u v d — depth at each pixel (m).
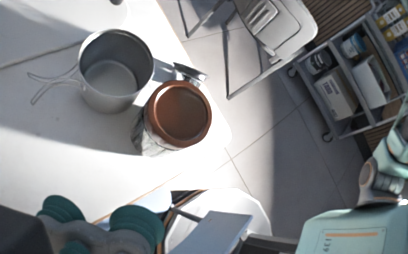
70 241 0.084
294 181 1.467
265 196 1.311
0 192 0.247
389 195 0.374
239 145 1.388
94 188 0.331
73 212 0.106
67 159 0.330
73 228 0.085
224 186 1.222
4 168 0.268
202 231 0.450
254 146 1.437
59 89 0.370
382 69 1.683
